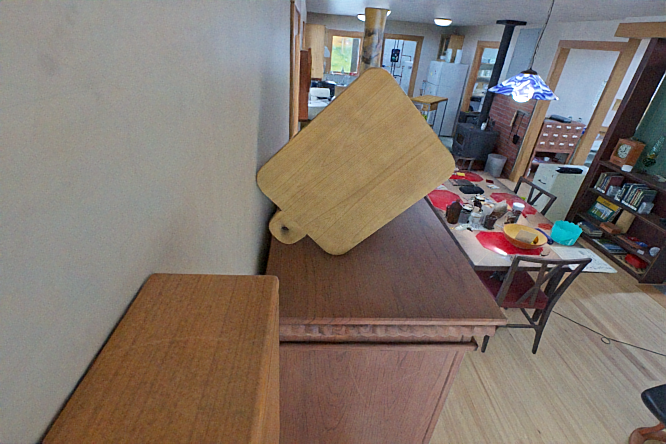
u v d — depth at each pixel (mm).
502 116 6257
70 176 116
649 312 3114
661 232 3549
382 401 651
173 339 142
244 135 445
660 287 3475
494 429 2042
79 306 124
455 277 606
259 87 569
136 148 161
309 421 668
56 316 112
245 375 130
